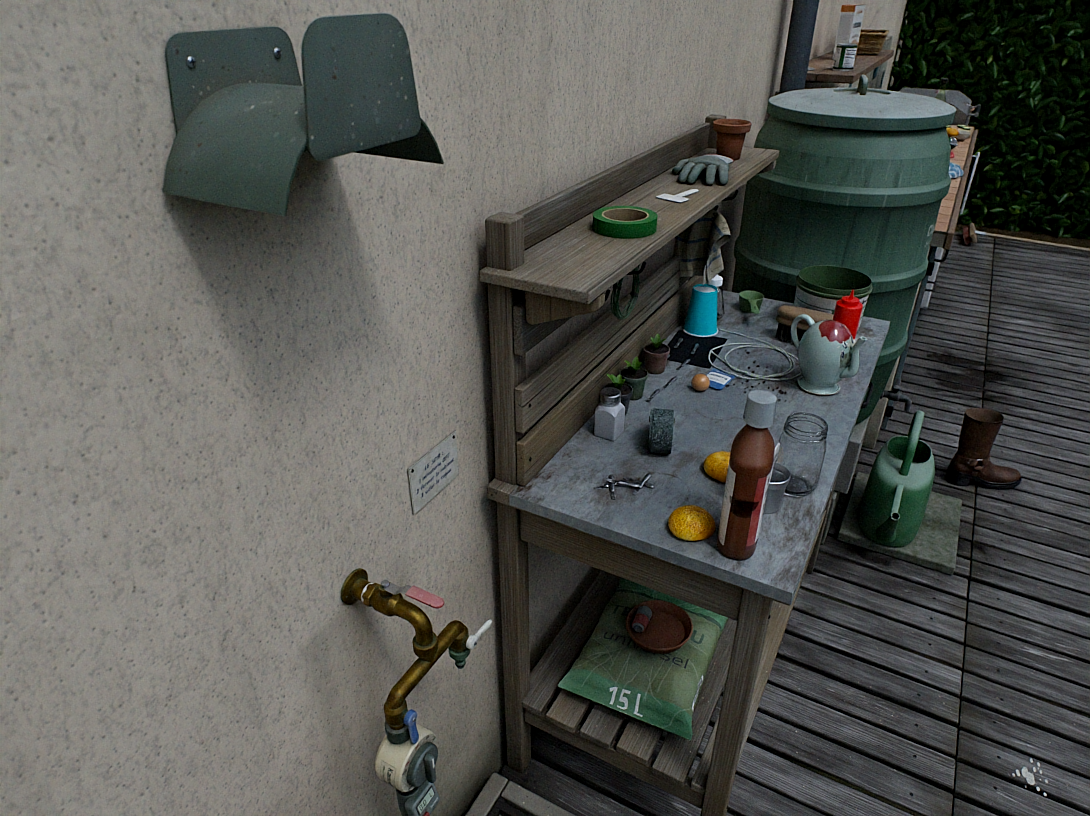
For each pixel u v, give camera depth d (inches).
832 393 62.17
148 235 25.72
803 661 79.87
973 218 222.83
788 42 92.21
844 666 79.32
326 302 34.26
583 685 62.64
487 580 57.41
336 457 37.67
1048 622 84.76
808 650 81.19
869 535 94.39
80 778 28.83
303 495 36.18
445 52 37.28
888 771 68.88
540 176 48.95
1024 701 75.54
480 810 62.77
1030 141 205.06
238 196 23.92
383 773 40.16
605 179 54.41
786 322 70.24
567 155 51.56
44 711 26.75
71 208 23.23
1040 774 68.66
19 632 25.18
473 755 63.77
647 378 64.94
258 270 30.32
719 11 71.75
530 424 49.35
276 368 32.54
